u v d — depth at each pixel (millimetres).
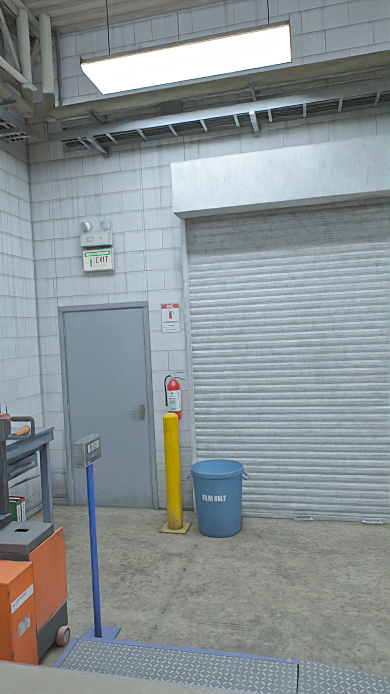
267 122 4418
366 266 4330
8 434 2836
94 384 5025
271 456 4561
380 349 4311
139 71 3685
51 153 5016
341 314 4389
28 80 4517
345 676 2398
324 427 4446
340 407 4408
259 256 4540
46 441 3914
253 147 4537
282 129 4469
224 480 4123
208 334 4679
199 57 3535
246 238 4575
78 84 4914
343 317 4381
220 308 4639
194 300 4709
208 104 4546
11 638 2338
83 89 4904
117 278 4909
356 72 4225
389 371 4302
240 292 4597
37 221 5088
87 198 4946
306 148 4102
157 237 4792
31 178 5082
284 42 3400
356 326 4358
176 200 4383
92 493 2835
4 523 2792
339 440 4410
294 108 4207
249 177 4223
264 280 4542
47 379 5142
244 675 2411
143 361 4890
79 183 4959
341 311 4383
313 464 4474
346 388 4385
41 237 5085
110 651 2641
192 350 4716
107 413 5006
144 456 4932
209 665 2494
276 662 2493
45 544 2740
